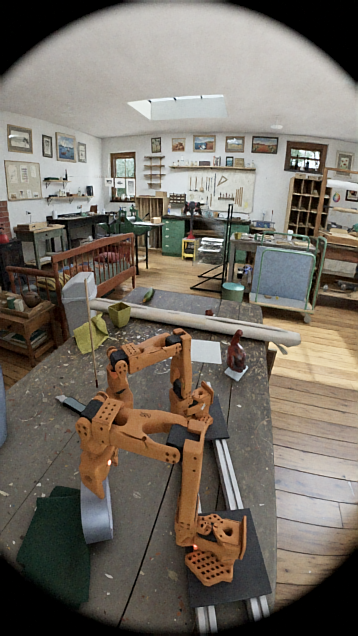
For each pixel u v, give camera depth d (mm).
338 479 1321
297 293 3410
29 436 632
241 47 2234
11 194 4264
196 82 3204
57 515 458
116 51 2400
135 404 765
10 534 413
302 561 965
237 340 889
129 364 457
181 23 1900
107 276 3379
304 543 1038
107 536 401
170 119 4982
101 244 3052
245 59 2473
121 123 5299
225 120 4854
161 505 505
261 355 1031
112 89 3460
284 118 4321
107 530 396
